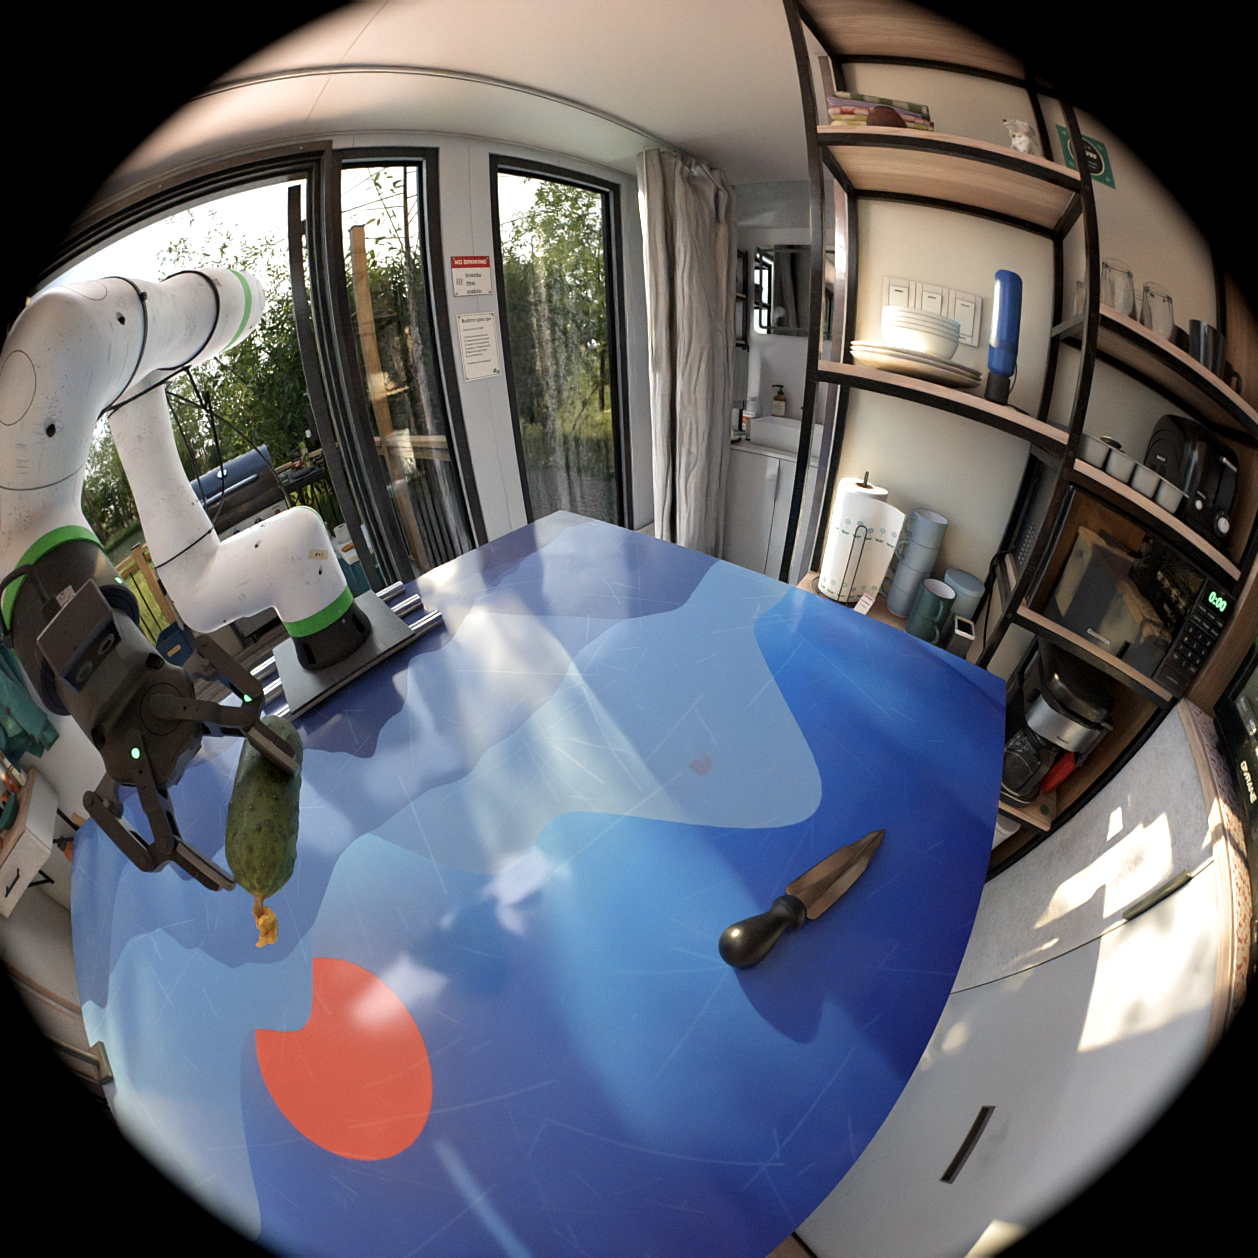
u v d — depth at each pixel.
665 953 0.301
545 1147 0.158
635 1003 0.266
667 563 0.823
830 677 0.557
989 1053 0.322
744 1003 0.259
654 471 1.677
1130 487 0.292
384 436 1.831
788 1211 0.090
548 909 0.335
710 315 1.203
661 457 1.603
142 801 0.099
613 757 0.472
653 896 0.345
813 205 0.362
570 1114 0.185
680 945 0.306
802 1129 0.157
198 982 0.183
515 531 0.988
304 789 0.421
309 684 0.540
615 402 1.746
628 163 0.902
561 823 0.407
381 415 1.758
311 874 0.334
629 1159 0.151
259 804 0.157
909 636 0.622
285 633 2.110
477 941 0.306
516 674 0.587
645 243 1.041
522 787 0.442
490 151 0.631
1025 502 0.606
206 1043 0.129
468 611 0.719
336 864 0.349
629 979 0.284
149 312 0.073
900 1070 0.178
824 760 0.451
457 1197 0.100
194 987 0.175
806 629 0.645
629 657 0.607
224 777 0.417
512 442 1.381
